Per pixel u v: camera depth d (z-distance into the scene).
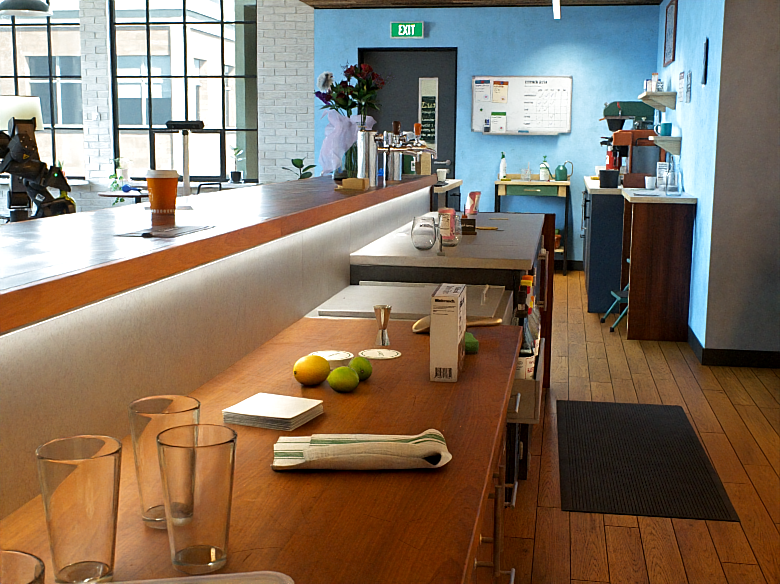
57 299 1.315
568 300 8.014
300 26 9.963
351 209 3.121
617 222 7.330
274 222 2.293
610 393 5.089
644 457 4.050
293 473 1.423
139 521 1.241
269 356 2.179
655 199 6.292
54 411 1.362
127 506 1.291
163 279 1.686
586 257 8.318
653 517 3.422
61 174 3.201
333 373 1.864
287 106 10.115
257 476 1.409
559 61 9.594
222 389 1.892
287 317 2.513
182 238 1.850
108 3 10.318
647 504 3.534
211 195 3.197
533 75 9.654
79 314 1.424
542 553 3.116
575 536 3.252
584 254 9.088
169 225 2.094
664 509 3.481
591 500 3.562
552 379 5.375
